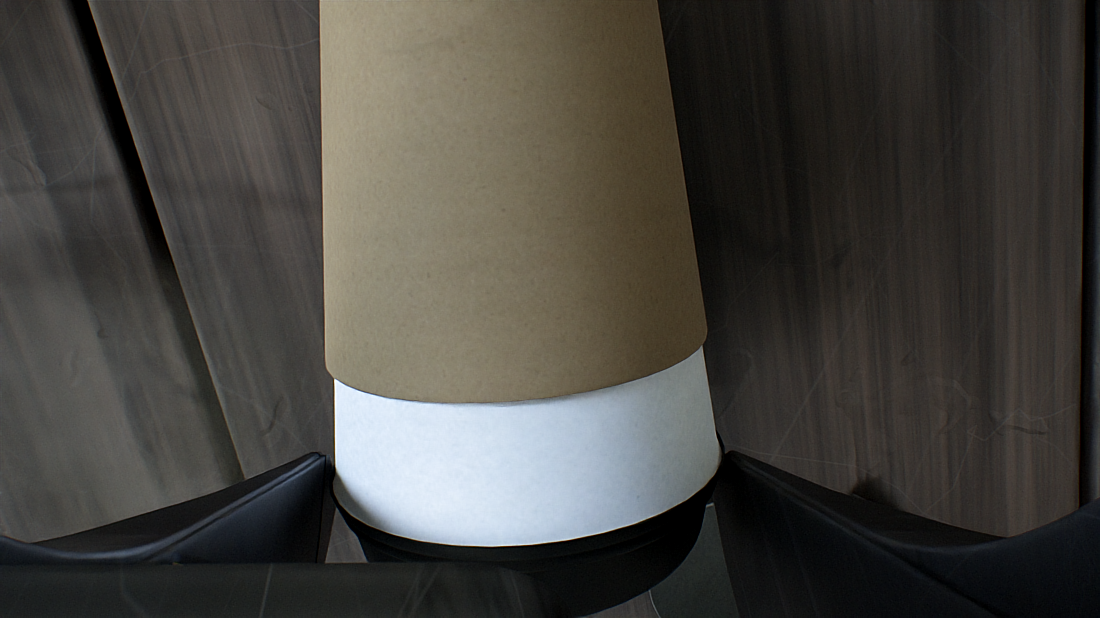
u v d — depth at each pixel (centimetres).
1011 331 18.7
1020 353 18.8
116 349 18.4
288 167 17.3
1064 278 18.3
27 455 19.1
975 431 19.4
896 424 19.3
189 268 17.9
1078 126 17.3
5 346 18.3
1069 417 19.3
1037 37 16.8
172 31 16.4
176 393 18.7
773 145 17.3
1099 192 17.9
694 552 19.6
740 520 14.3
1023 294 18.4
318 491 14.6
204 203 17.5
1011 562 7.0
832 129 17.2
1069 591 6.3
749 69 16.8
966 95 17.1
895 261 18.1
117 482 19.4
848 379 18.9
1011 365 18.9
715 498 16.1
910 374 18.9
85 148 17.1
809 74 16.9
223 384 18.7
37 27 16.4
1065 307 18.5
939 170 17.5
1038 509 20.0
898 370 18.9
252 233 17.7
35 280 17.9
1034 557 6.7
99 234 17.6
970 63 16.9
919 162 17.5
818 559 10.9
